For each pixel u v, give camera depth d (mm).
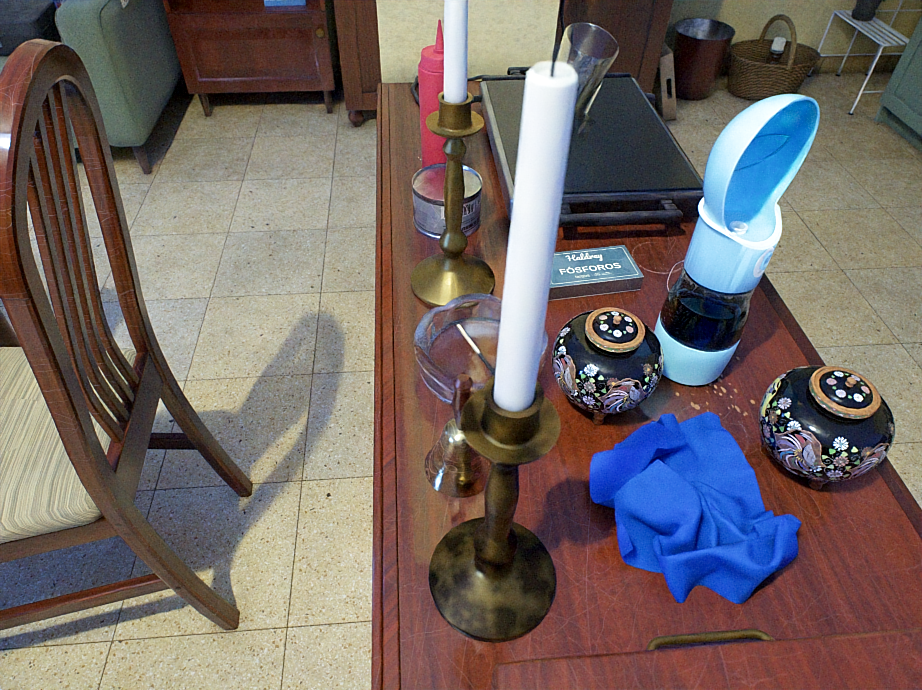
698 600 471
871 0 2738
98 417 915
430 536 504
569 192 778
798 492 536
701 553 452
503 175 814
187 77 2578
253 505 1435
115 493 905
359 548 1366
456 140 593
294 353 1767
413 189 757
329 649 1221
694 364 587
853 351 1797
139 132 2238
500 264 746
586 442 569
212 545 1367
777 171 515
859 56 3097
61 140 738
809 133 487
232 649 1219
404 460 554
